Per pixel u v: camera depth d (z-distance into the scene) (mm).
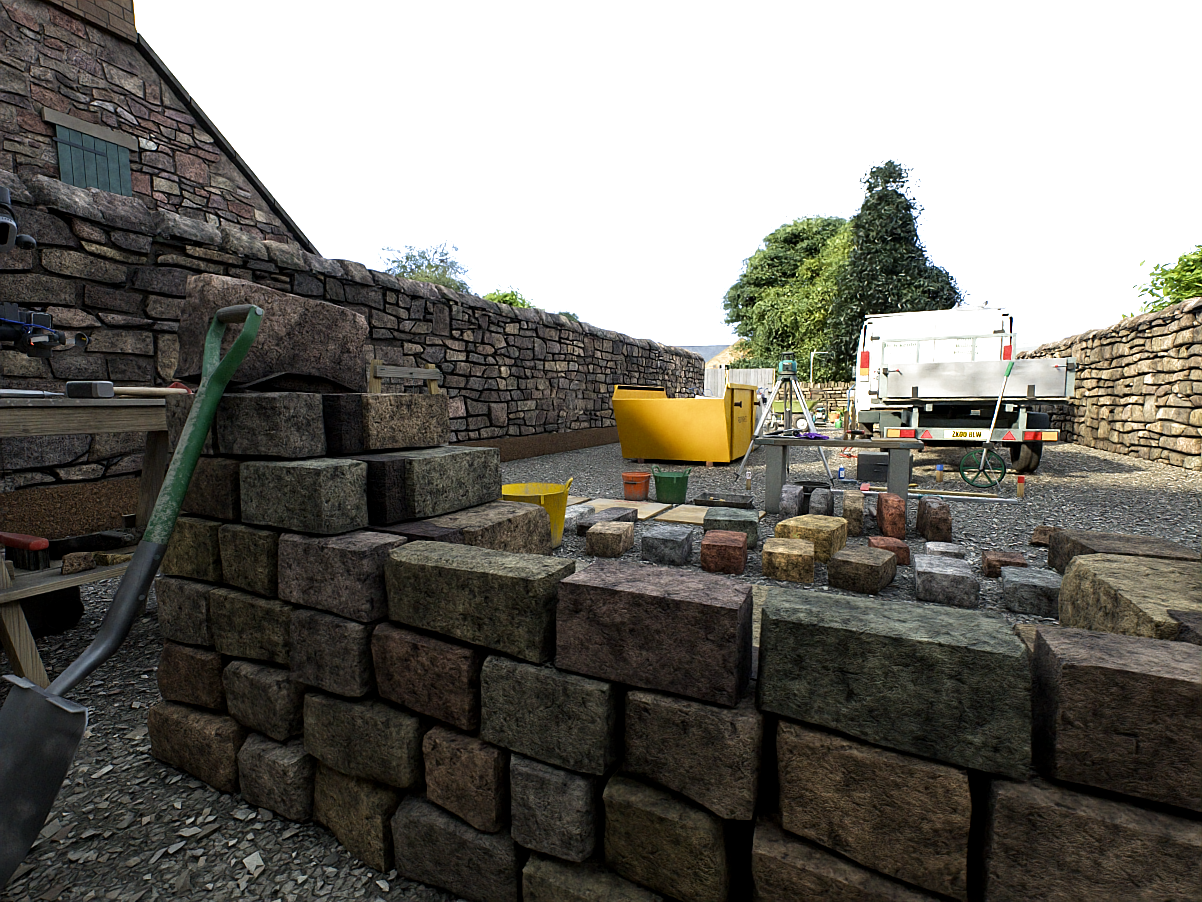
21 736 821
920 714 550
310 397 1050
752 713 634
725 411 5685
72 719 807
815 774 591
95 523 3154
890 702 563
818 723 596
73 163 6820
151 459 1942
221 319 1099
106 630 914
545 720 733
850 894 562
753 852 603
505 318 6591
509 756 798
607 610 695
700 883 642
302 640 940
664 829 652
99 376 3157
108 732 1233
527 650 753
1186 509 3634
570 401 8094
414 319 5339
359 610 896
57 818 981
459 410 5924
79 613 1843
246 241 3919
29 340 1653
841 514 3525
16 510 2864
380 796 881
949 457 6912
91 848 920
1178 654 505
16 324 1685
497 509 1190
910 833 549
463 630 806
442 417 1308
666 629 662
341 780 921
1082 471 5497
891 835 558
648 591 676
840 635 581
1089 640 535
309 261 4339
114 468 3241
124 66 7297
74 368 3055
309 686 1008
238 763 1009
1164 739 472
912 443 3182
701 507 3672
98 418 1426
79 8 6827
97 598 2071
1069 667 496
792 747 602
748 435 6799
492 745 789
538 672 735
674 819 643
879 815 563
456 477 1162
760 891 607
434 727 843
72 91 6846
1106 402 7669
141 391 1572
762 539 2902
